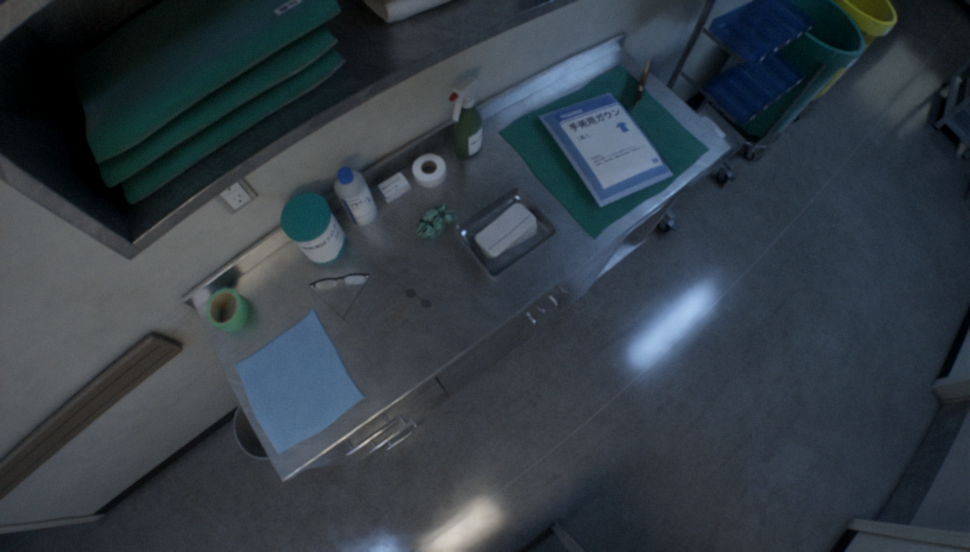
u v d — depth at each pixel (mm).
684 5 1311
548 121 1127
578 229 1050
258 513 1552
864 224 2061
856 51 1387
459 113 945
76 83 342
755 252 1979
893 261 1985
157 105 331
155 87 336
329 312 972
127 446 1240
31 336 650
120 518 1496
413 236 1038
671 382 1763
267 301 978
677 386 1758
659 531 1554
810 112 2337
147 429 1256
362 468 1634
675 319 1858
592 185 1059
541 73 1150
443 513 1582
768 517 1556
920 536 1124
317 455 865
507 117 1165
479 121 1017
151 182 385
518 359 1794
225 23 370
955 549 952
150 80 343
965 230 2086
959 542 952
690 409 1724
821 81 1579
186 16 378
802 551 1495
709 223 2027
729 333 1837
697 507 1583
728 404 1729
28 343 653
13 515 989
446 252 1025
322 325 961
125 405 1065
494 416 1715
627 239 1853
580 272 1235
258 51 359
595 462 1654
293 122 433
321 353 936
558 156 1122
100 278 700
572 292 1471
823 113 2344
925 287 1933
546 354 1802
